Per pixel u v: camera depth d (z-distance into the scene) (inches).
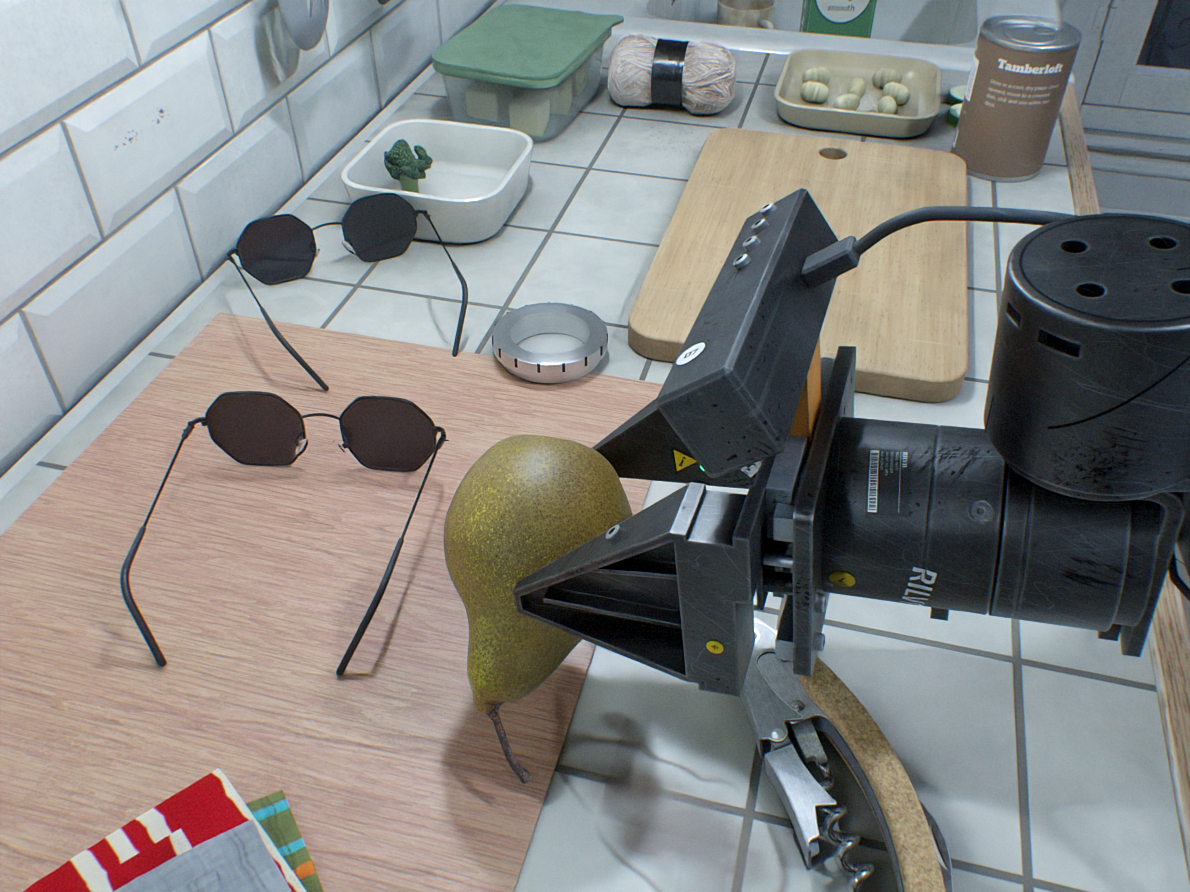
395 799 16.52
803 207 13.89
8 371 21.72
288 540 20.85
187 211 26.82
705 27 43.15
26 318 22.11
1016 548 12.38
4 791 16.62
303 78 31.23
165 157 25.48
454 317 27.04
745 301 11.89
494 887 15.44
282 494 21.86
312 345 25.97
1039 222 12.19
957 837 16.12
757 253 13.08
